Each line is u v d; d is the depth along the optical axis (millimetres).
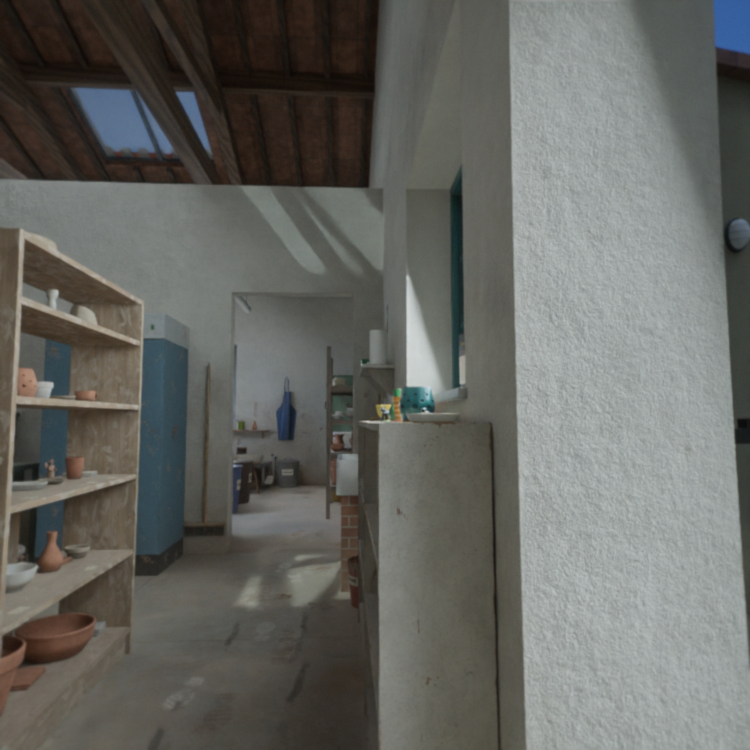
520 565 1024
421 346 2917
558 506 1031
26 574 1988
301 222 4776
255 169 7522
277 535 5220
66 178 7125
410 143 2787
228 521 4599
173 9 5522
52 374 3944
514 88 1094
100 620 2602
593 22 1113
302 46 5894
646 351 1064
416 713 1152
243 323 9432
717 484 1049
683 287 1078
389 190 4123
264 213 4767
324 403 9389
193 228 4725
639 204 1087
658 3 1123
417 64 2524
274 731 1946
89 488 2183
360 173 7527
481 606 1176
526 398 1045
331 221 4790
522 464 1034
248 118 6741
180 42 4666
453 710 1156
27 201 4674
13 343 1690
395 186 3624
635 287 1073
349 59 6040
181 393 4424
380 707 1149
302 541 4957
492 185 1225
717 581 1034
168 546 4120
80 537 2628
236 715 2052
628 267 1075
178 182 7732
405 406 1664
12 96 5813
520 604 1025
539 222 1074
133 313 2725
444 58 1921
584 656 1011
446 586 1176
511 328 1080
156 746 1866
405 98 3029
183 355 4476
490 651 1169
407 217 2970
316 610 3163
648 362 1062
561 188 1082
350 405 8505
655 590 1027
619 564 1028
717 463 1052
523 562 1019
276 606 3234
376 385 4281
